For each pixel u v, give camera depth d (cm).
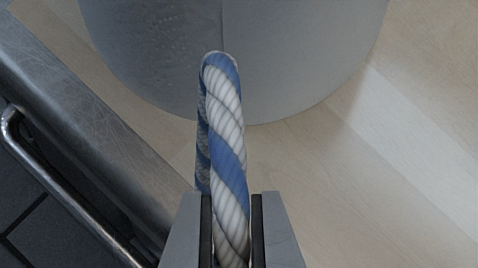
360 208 53.0
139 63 49.1
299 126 54.1
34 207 139.2
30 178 140.0
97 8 46.3
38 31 55.3
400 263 52.3
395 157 53.7
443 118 54.2
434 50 55.2
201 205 21.5
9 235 138.1
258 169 53.5
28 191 139.6
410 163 53.6
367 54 55.1
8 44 55.3
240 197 21.1
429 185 53.3
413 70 54.9
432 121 54.2
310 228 52.7
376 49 55.2
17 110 61.1
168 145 53.8
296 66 47.4
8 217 138.7
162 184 53.4
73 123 54.2
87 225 59.5
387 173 53.5
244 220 21.1
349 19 45.4
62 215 138.8
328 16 43.4
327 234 52.6
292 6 40.8
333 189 53.2
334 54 48.5
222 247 21.1
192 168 53.5
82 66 54.8
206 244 20.3
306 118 54.2
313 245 52.5
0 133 60.8
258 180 53.3
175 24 42.5
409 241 52.6
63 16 55.6
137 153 53.8
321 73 50.0
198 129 29.6
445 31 55.5
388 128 54.1
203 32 42.7
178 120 54.1
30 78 54.8
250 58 45.2
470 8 55.8
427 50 55.2
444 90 54.6
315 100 53.6
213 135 21.7
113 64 52.9
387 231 52.7
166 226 53.0
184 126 54.0
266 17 41.3
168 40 44.4
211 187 21.4
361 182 53.3
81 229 138.3
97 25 49.1
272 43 43.9
